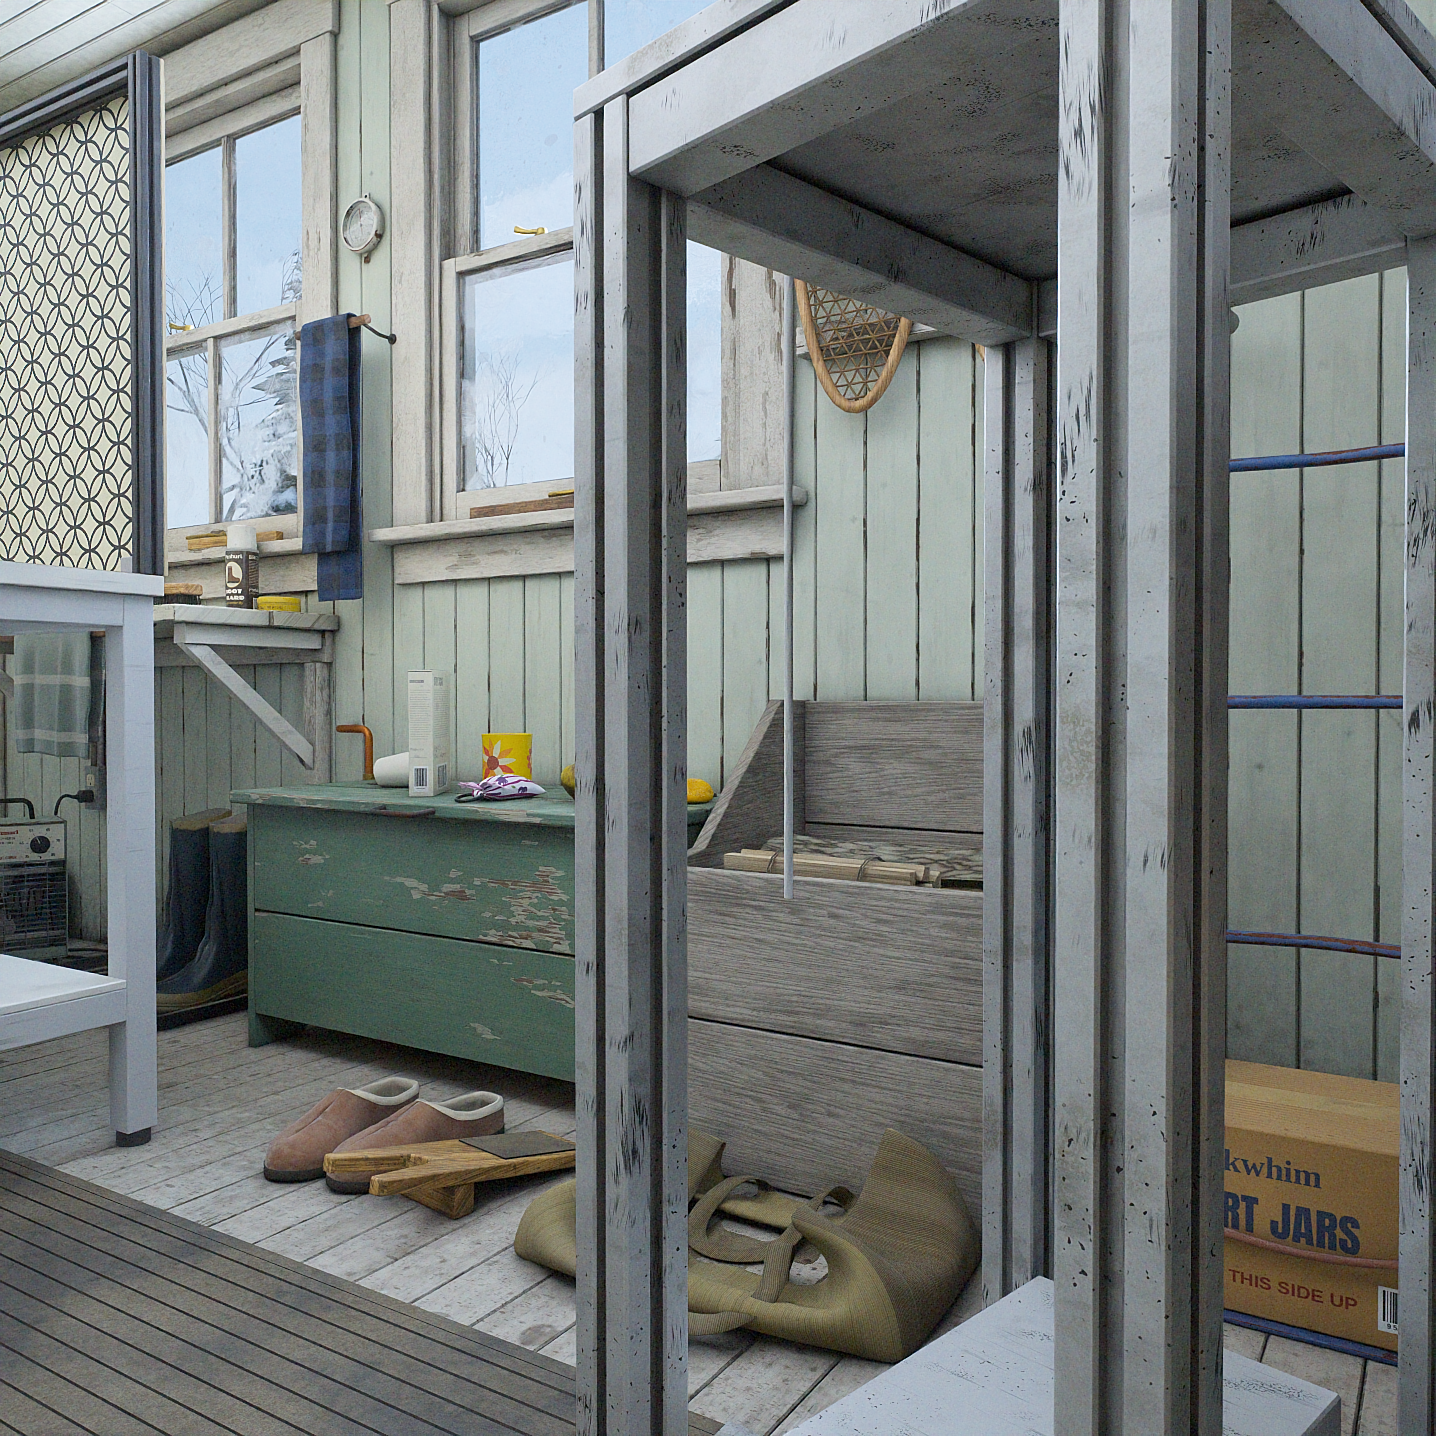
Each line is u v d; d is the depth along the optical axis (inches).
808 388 75.79
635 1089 21.78
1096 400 14.75
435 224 92.94
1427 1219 24.47
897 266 26.98
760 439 76.78
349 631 98.82
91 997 62.62
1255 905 62.17
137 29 107.33
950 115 22.23
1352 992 59.83
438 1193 56.30
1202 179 14.71
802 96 18.59
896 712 71.69
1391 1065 58.96
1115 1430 15.01
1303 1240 45.31
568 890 67.97
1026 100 21.68
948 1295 46.50
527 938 69.66
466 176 93.85
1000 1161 31.91
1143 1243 14.42
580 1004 22.57
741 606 78.61
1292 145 23.44
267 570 103.28
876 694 73.50
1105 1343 15.05
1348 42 18.04
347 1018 78.04
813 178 24.92
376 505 96.92
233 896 94.75
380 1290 48.99
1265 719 61.79
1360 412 59.30
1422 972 24.49
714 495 76.70
